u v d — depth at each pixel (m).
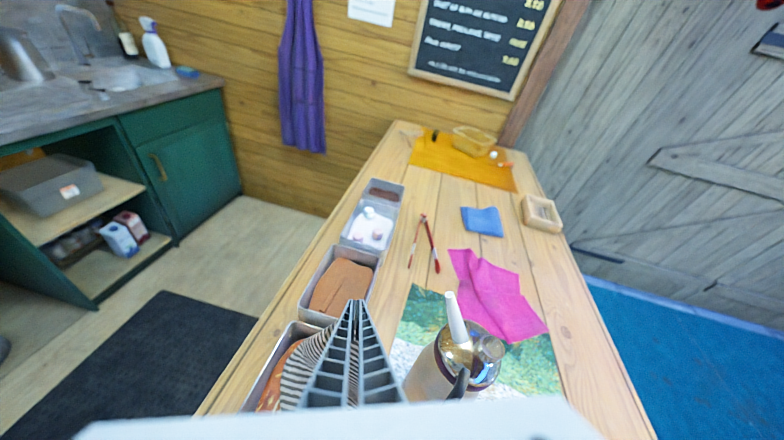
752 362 1.768
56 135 0.935
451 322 0.253
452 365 0.252
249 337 0.441
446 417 0.068
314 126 1.539
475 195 0.946
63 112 0.950
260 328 0.455
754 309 1.920
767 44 1.092
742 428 1.412
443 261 0.662
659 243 1.768
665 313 1.970
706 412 1.443
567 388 0.474
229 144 1.768
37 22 1.191
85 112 0.978
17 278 1.207
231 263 1.605
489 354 0.258
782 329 1.974
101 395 1.035
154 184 1.339
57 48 1.267
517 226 0.844
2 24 1.102
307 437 0.061
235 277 1.538
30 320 1.185
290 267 1.662
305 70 1.363
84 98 1.003
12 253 1.027
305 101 1.467
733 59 1.140
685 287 1.935
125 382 1.079
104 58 1.437
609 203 1.675
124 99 1.114
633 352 1.653
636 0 1.097
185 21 1.390
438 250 0.689
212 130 1.595
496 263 0.692
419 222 0.729
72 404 1.000
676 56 1.174
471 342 0.264
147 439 0.059
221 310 1.374
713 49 1.135
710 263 1.775
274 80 1.479
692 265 1.814
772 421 1.474
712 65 1.166
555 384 0.474
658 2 1.086
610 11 1.134
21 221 1.038
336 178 1.802
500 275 0.660
